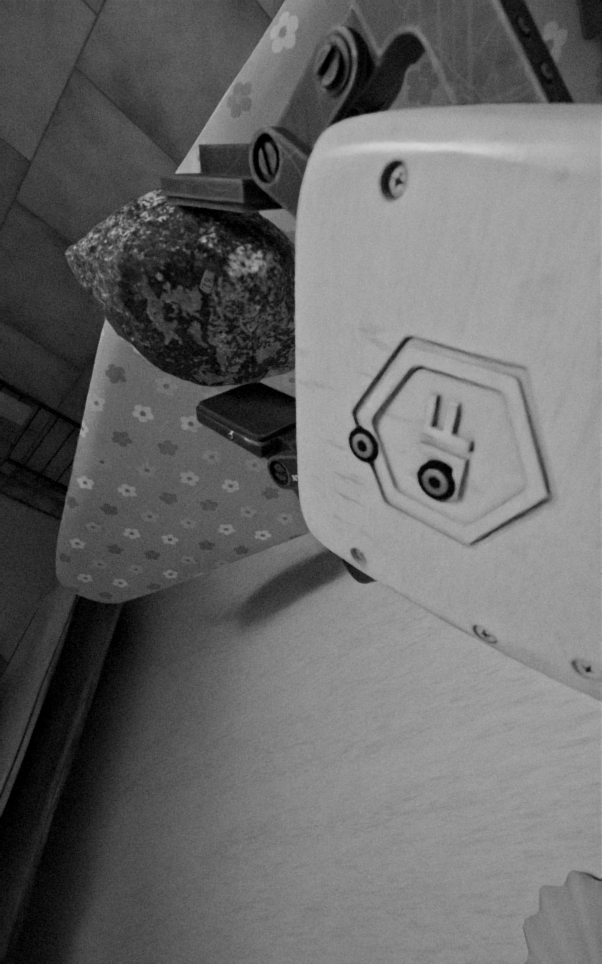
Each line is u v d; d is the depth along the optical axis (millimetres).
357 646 634
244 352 160
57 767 863
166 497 559
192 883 639
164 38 922
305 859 529
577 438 67
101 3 887
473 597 96
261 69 298
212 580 1064
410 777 487
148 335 148
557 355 65
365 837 490
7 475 1700
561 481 71
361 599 674
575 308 61
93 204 1116
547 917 340
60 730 921
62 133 1021
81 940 756
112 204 1117
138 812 819
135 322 145
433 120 67
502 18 71
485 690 475
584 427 66
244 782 663
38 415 1529
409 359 82
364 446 98
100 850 847
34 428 1565
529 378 69
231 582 992
